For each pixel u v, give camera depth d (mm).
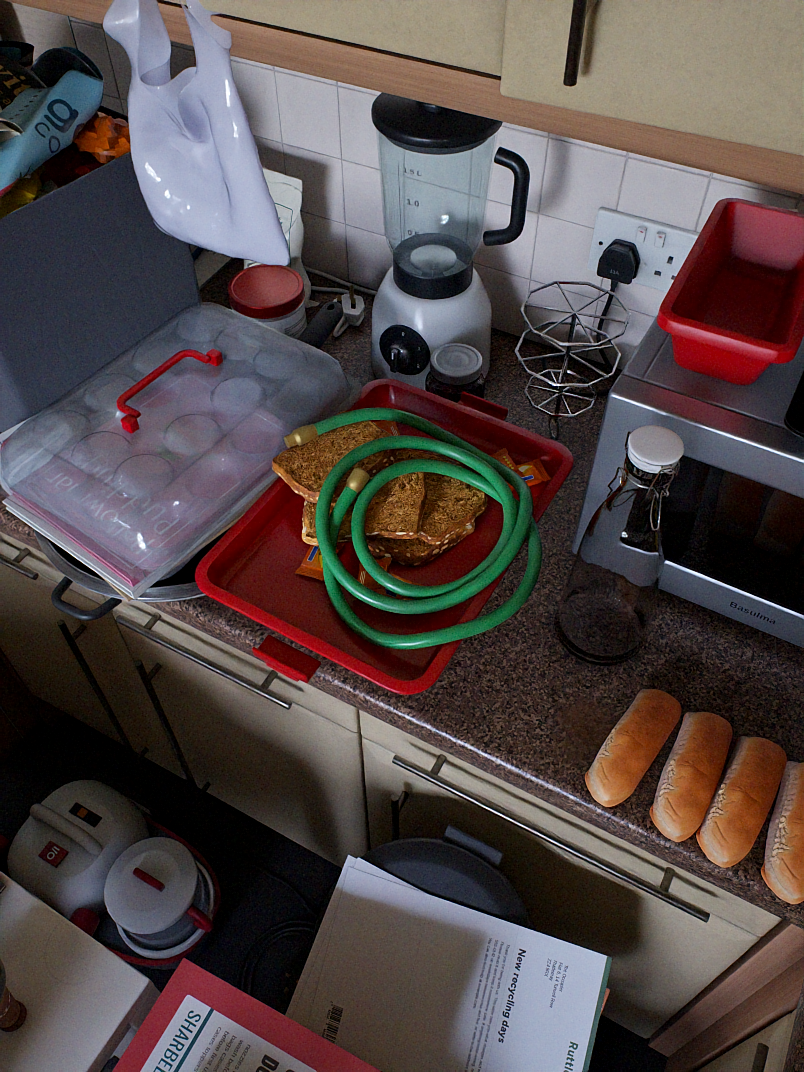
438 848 966
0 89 1034
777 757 821
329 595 837
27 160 931
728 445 786
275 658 783
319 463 899
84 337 1073
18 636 1486
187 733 1398
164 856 1456
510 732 873
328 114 1177
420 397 1005
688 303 836
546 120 733
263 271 1216
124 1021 864
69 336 1054
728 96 622
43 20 1315
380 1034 932
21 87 1048
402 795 1106
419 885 957
